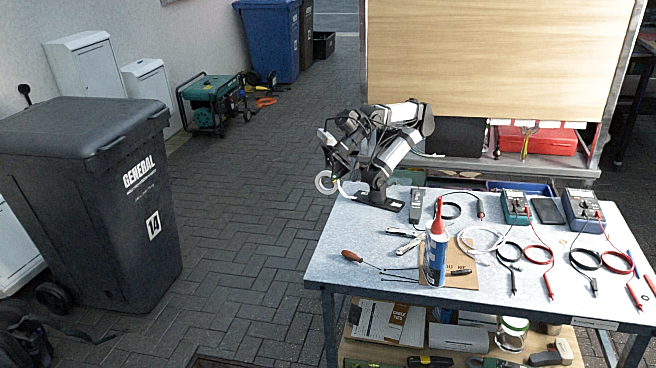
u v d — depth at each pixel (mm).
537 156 1796
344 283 1299
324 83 5615
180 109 4136
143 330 2227
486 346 1659
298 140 4134
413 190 1680
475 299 1218
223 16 5199
